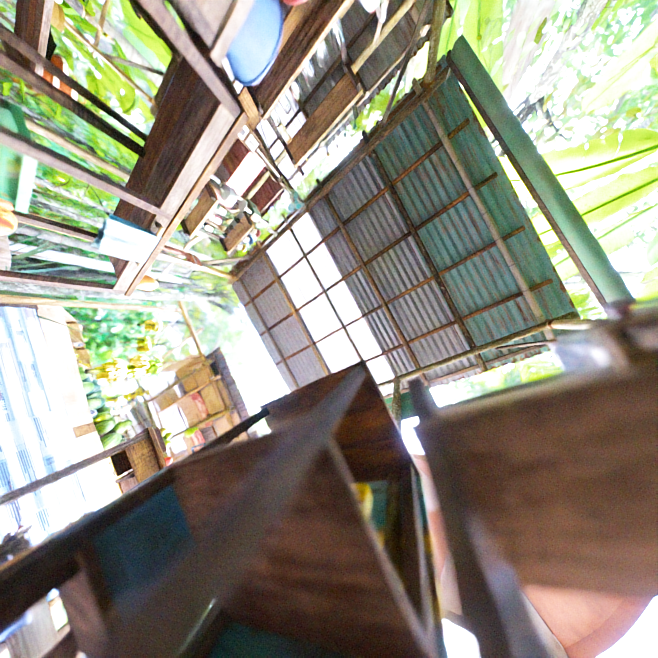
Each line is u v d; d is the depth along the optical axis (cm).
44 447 152.7
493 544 31.1
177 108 88.4
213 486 46.9
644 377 22.4
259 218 139.4
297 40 89.0
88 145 312.8
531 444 27.5
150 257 113.1
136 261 106.4
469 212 163.9
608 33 451.0
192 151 78.9
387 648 31.4
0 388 148.5
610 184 147.6
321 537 34.4
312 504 34.4
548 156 176.7
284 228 212.1
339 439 79.8
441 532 16.9
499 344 162.0
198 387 310.3
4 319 164.6
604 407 24.0
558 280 151.6
